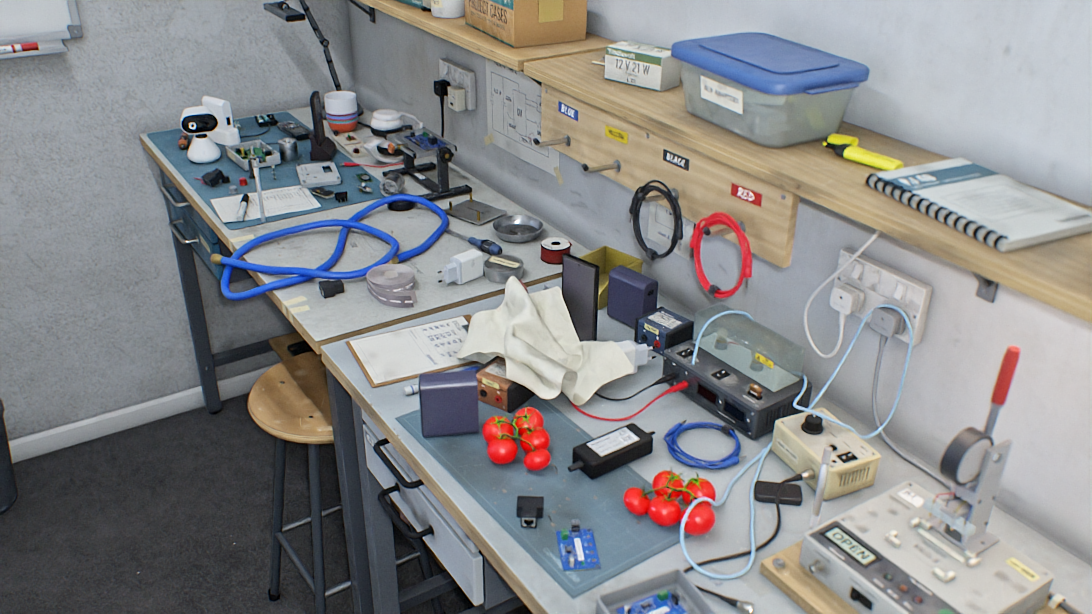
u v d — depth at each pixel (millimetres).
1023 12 1097
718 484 1314
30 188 2488
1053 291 916
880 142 1271
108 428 2866
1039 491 1242
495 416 1371
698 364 1476
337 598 2312
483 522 1243
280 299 1764
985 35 1143
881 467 1350
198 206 2155
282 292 1787
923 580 1073
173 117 2608
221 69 2624
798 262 1499
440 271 1788
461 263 1799
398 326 1681
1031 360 1203
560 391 1425
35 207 2513
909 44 1233
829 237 1432
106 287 2700
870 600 1069
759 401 1390
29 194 2493
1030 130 1126
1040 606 1096
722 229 1251
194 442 2843
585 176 1939
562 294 1606
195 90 2610
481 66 2181
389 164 2376
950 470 1045
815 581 1132
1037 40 1092
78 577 2365
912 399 1378
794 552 1174
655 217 1773
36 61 2376
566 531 1208
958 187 1103
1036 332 1187
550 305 1629
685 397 1497
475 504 1273
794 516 1259
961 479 1055
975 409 1292
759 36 1367
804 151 1238
